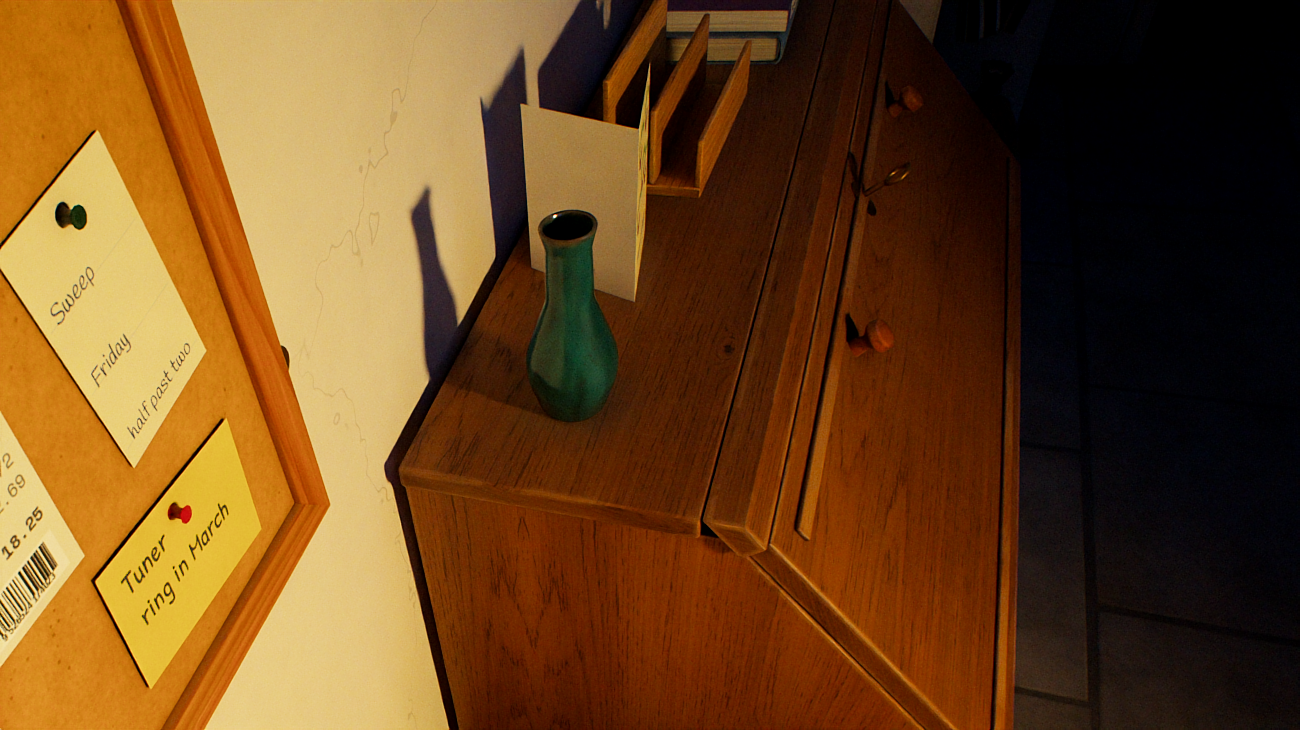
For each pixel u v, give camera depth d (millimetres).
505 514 708
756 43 974
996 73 1971
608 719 874
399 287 683
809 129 889
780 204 823
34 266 352
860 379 762
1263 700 1455
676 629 730
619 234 741
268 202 507
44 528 385
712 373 706
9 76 326
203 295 455
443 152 708
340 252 592
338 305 603
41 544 386
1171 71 2578
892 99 996
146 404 429
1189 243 2133
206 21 430
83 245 373
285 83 499
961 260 971
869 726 724
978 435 865
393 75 610
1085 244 2200
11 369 354
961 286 949
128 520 437
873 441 744
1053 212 2295
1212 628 1551
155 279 418
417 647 879
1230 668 1498
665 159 880
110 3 362
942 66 1131
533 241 812
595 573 718
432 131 682
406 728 897
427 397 775
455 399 745
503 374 753
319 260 569
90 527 413
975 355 917
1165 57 2627
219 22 439
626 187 707
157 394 435
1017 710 1532
